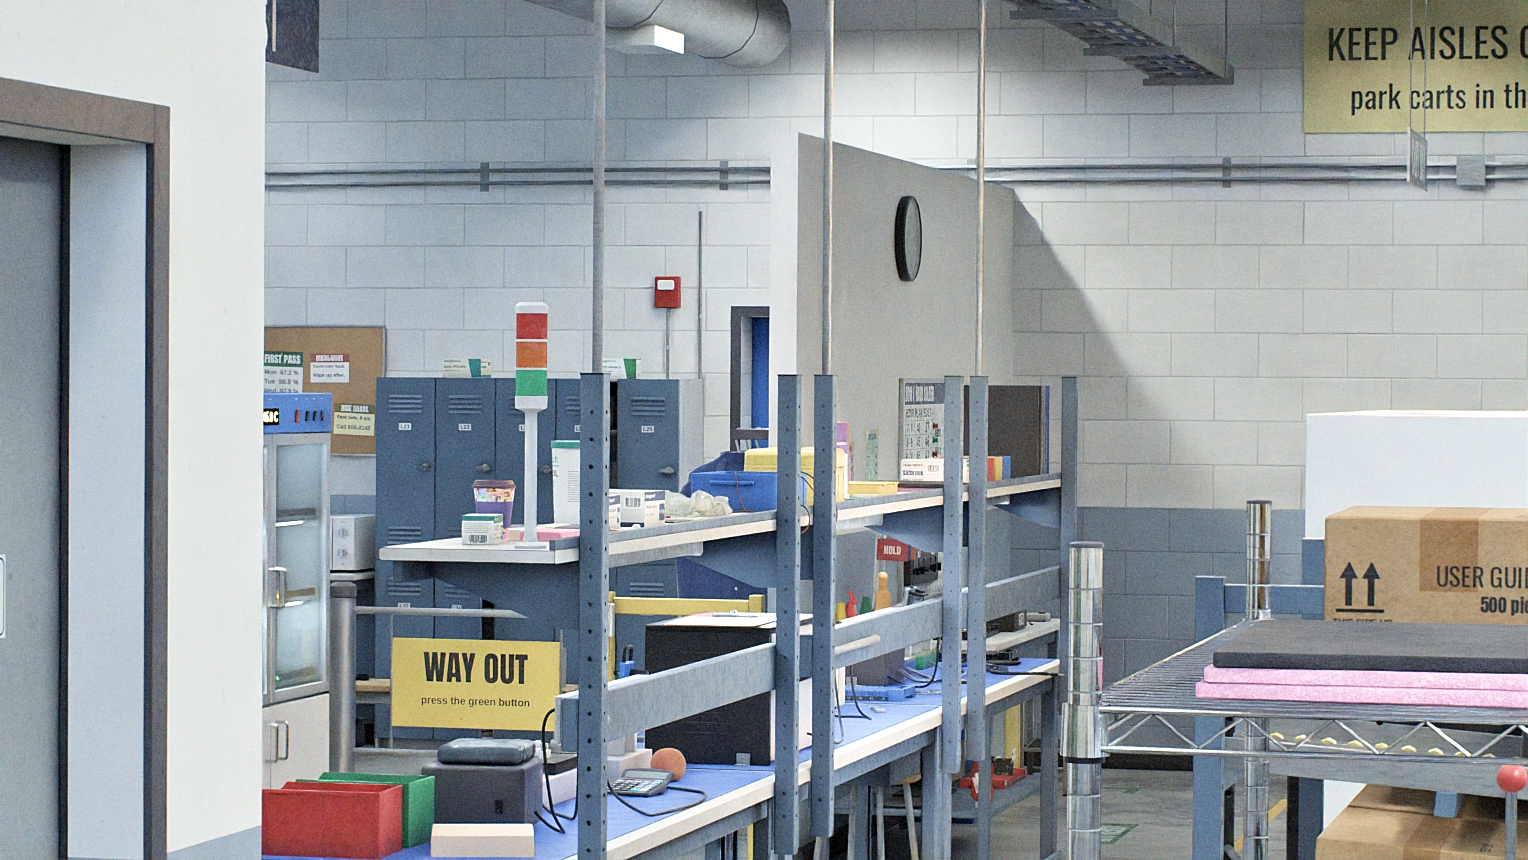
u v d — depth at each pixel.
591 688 7.041
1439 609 3.365
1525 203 17.188
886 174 15.137
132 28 4.625
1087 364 17.702
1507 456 8.477
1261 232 17.489
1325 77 17.392
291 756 12.517
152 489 4.673
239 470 4.974
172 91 4.746
